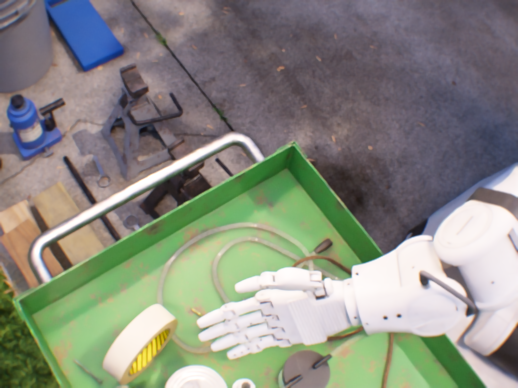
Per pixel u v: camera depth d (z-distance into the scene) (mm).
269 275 607
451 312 580
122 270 824
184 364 771
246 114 1689
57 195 1411
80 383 742
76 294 800
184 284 825
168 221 815
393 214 1584
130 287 814
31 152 1531
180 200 1361
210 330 670
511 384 1084
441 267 597
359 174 1633
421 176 1652
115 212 1502
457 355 751
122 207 1511
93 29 1745
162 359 771
